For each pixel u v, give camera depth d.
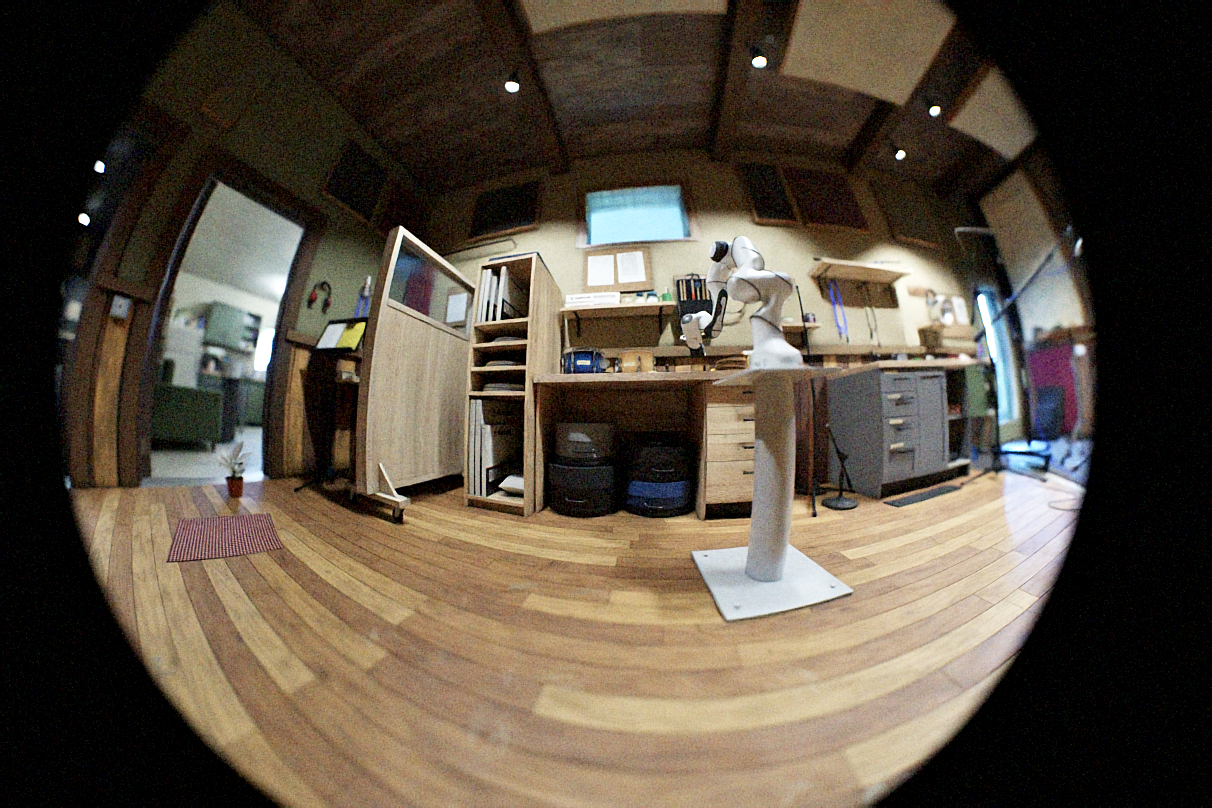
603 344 2.188
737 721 0.237
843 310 1.688
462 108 1.831
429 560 0.858
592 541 1.156
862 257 1.731
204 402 1.248
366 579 0.639
